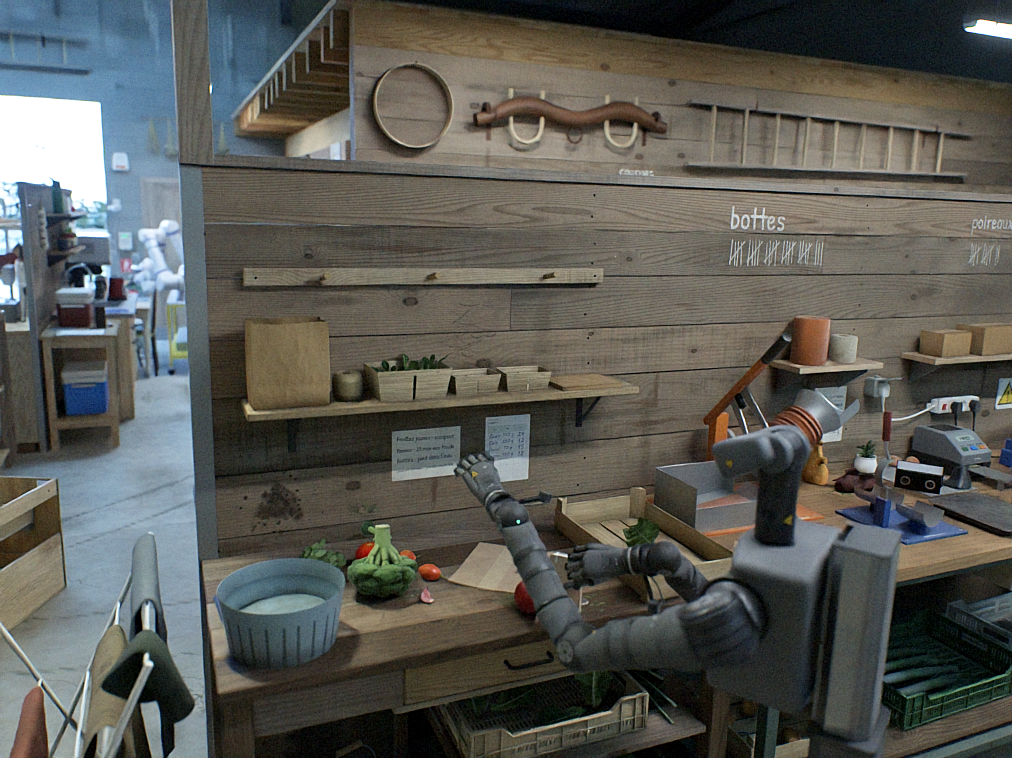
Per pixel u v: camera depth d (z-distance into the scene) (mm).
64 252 6425
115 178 10097
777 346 2341
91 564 4072
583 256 2469
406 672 1795
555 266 2437
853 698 1382
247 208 2061
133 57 9931
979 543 2389
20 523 3651
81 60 9722
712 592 1366
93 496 5010
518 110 4784
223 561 2171
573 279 2446
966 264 3142
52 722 2832
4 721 2830
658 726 2172
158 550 4258
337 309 2199
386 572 1930
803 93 5723
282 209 2096
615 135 5198
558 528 2412
